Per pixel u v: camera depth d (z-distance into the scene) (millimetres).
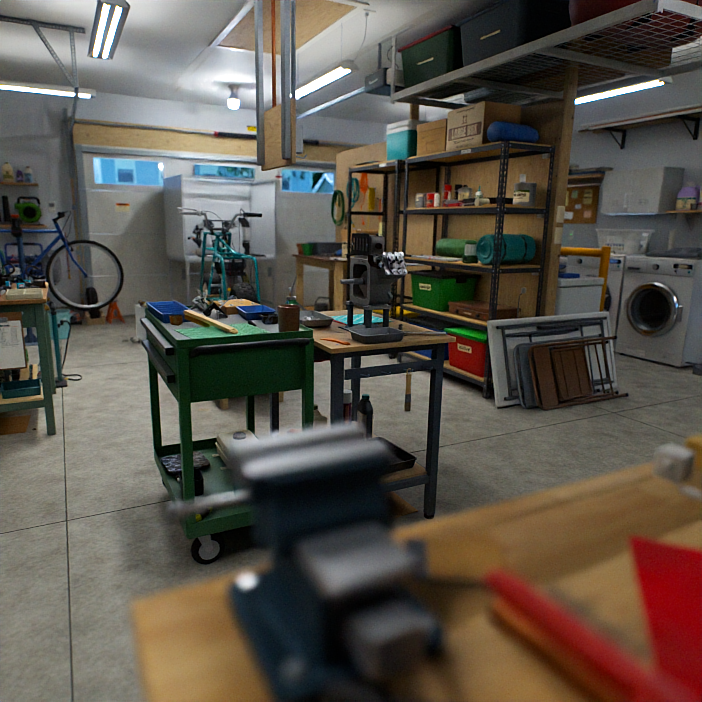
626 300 5480
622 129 6114
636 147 6049
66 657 1607
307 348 2001
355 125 8363
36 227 6776
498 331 3909
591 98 5089
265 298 8224
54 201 6808
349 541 433
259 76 2278
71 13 4210
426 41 4288
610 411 3856
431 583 528
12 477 2719
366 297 2242
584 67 3766
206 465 2473
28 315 3092
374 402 3964
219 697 397
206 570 2019
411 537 605
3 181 6460
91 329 6435
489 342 3887
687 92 5520
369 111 7656
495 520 643
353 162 6575
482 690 407
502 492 2651
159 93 6794
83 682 1521
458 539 603
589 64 3797
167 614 480
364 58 5221
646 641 458
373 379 4553
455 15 4118
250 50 5012
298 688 389
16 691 1488
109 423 3465
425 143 4607
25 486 2630
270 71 5724
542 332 4043
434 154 4402
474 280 4653
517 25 3496
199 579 1967
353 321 2498
